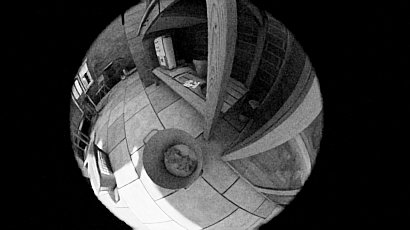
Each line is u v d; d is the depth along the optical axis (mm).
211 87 198
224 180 375
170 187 229
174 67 722
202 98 434
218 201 281
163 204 260
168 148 471
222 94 210
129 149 502
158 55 639
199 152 348
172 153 459
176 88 494
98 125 674
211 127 361
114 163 384
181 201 293
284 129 64
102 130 610
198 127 616
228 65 137
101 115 832
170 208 244
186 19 205
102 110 935
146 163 292
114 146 496
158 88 991
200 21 258
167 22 199
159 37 402
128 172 373
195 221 166
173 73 604
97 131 592
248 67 410
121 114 763
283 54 118
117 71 1506
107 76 1233
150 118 691
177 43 735
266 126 124
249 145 161
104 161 286
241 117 580
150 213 164
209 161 464
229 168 420
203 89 457
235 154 250
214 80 173
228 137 552
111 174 277
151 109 759
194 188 357
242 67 450
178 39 687
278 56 162
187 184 240
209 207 256
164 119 675
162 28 298
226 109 371
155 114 715
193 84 505
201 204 277
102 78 795
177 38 681
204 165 450
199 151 341
